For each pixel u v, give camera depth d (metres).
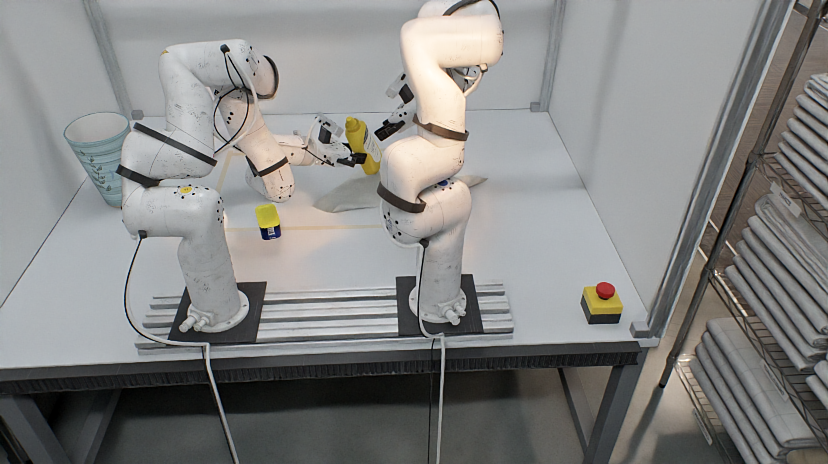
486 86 2.112
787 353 1.507
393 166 1.047
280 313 1.329
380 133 1.601
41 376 1.252
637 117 1.415
